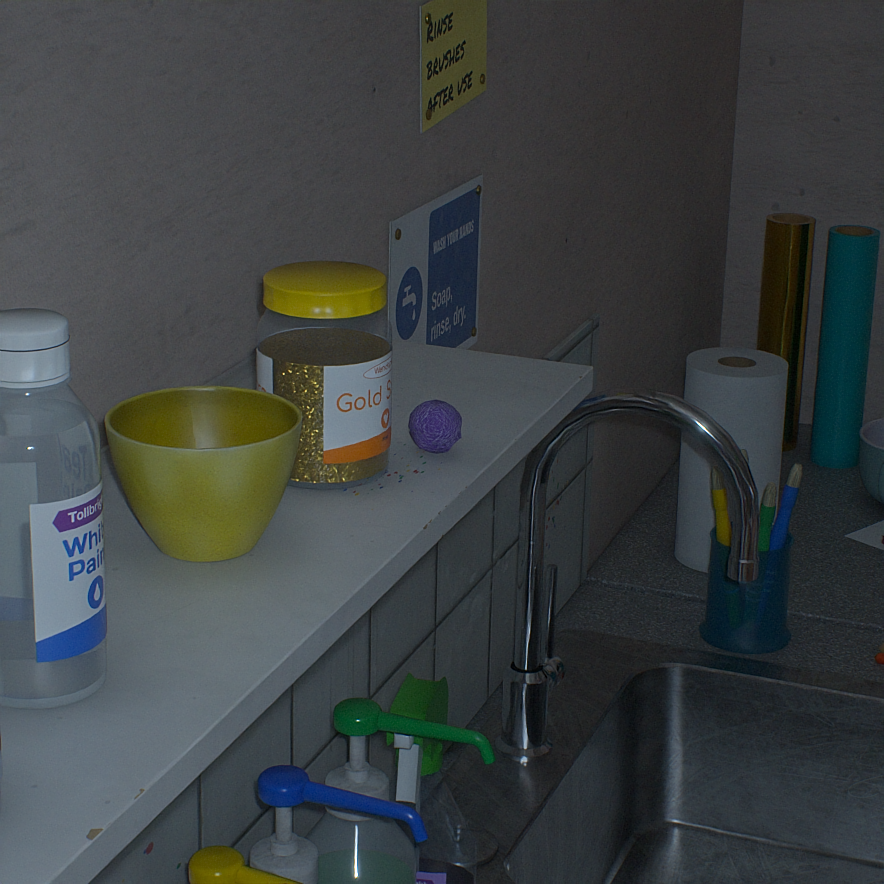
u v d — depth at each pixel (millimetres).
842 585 2313
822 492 2583
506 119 1867
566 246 2096
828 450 2660
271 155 1416
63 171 1164
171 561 1083
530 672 1932
